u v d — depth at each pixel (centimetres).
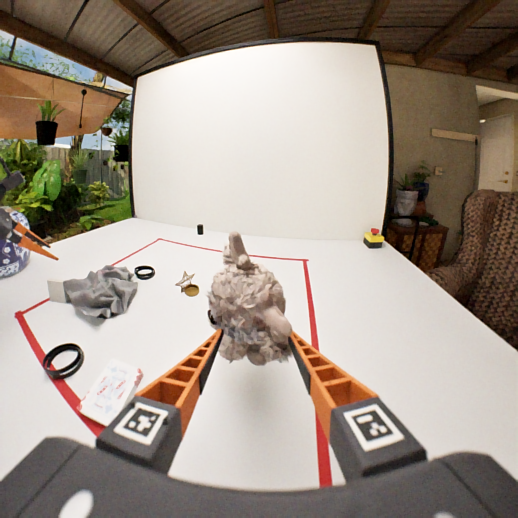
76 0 58.9
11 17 45.0
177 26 114.9
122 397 11.4
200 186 89.7
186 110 88.4
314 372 5.5
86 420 7.7
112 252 56.5
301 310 33.6
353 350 20.2
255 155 80.4
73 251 50.5
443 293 24.7
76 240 60.1
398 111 133.5
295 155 75.4
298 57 69.8
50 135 103.5
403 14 73.5
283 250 66.7
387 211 63.1
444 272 43.0
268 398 14.6
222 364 20.8
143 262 53.3
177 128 90.8
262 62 74.9
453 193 117.5
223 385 16.8
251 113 79.1
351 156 68.2
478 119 96.5
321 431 9.1
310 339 25.0
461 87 100.0
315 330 27.0
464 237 48.8
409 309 24.8
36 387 8.4
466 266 42.7
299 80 71.2
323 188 73.1
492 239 37.7
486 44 58.8
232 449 8.1
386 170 63.7
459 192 114.4
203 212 90.6
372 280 39.6
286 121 75.0
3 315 15.0
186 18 106.8
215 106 83.7
